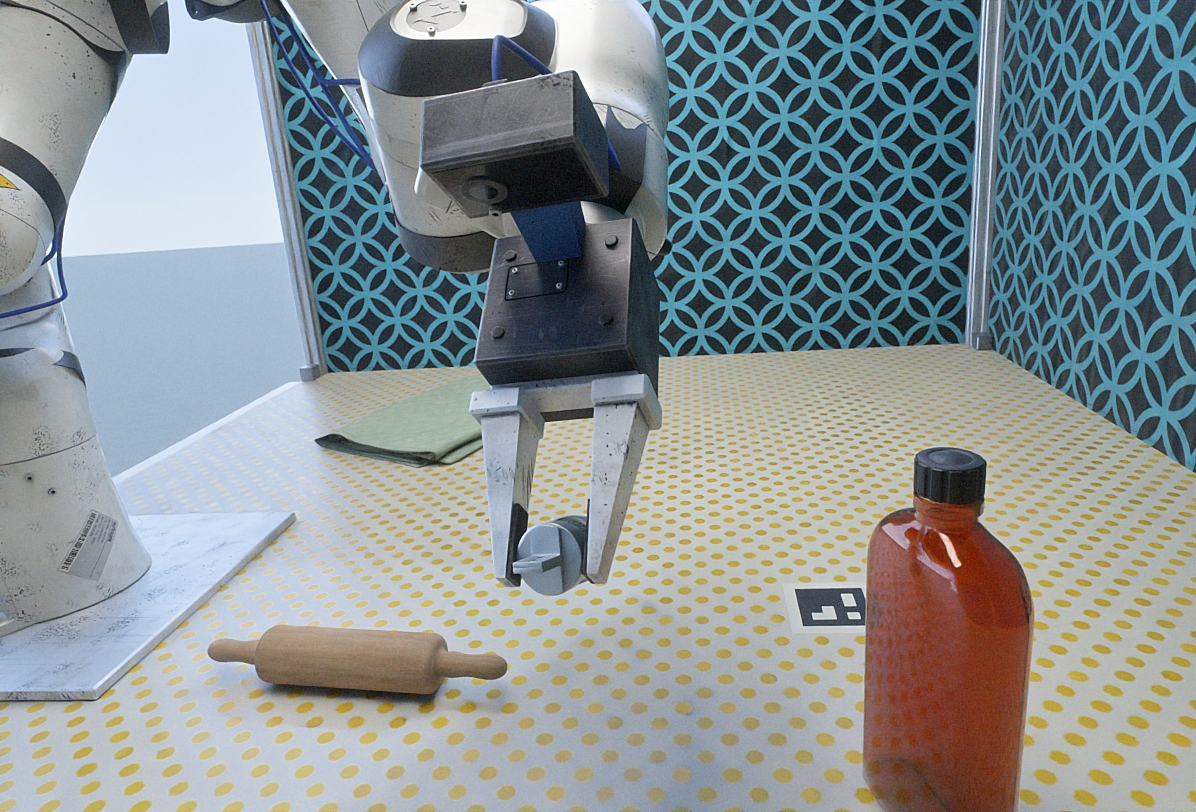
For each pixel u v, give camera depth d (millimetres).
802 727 493
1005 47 1253
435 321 1499
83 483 684
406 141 429
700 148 1371
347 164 1431
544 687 549
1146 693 500
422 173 384
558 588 302
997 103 1284
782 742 481
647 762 473
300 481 975
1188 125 804
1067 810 417
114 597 695
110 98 671
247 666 597
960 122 1324
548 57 414
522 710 527
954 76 1305
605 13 439
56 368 662
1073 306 1066
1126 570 644
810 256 1406
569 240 350
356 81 553
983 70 1274
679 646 586
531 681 557
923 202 1364
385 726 520
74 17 620
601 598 660
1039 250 1163
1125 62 914
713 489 865
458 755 489
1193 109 795
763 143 1360
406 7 419
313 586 713
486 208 332
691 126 1363
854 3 1288
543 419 363
